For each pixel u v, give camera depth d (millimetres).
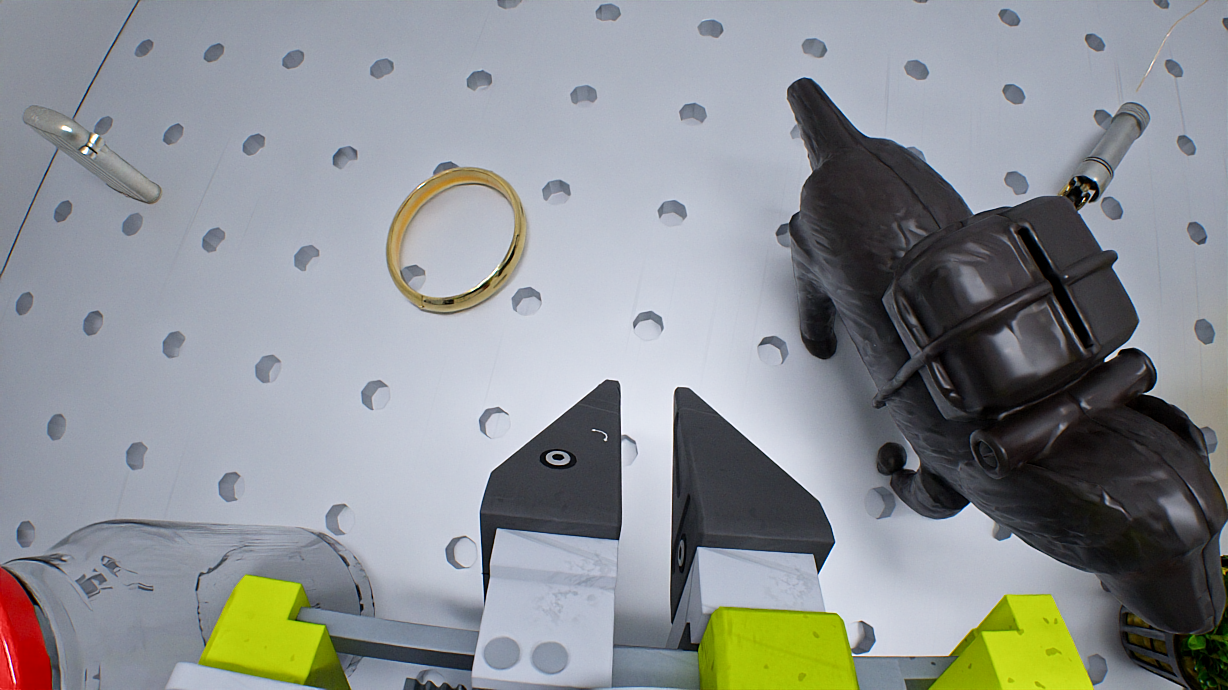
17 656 89
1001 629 114
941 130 287
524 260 275
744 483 133
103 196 293
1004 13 311
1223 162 281
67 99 300
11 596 95
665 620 234
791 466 248
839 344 261
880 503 255
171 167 295
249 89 306
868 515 242
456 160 289
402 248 278
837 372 258
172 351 276
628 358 262
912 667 121
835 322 263
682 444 150
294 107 301
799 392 256
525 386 260
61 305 277
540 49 305
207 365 266
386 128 295
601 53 303
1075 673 101
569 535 119
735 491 130
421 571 241
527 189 284
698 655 110
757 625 101
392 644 115
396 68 305
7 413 263
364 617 119
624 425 255
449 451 254
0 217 276
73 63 298
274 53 311
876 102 292
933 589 233
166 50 317
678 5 310
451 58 305
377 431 257
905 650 228
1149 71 296
